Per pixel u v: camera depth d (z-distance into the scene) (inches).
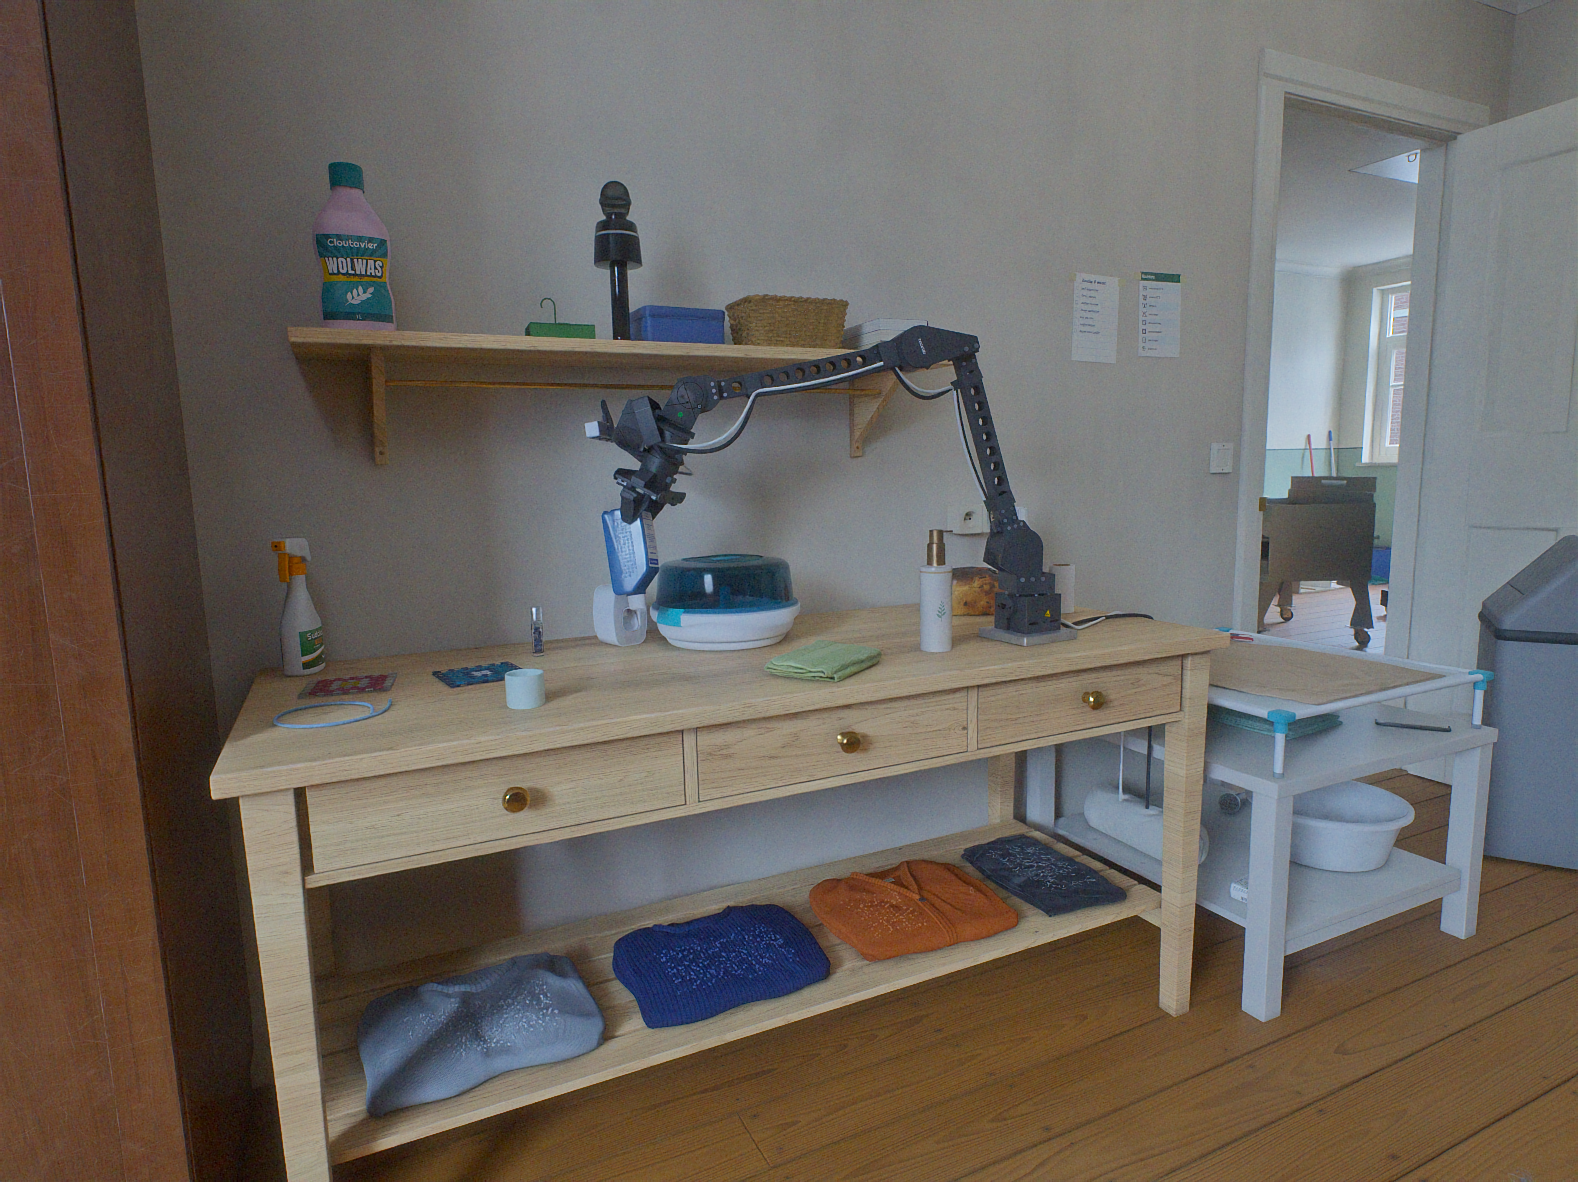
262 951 41.34
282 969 41.81
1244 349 99.08
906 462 82.01
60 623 37.50
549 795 46.50
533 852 71.33
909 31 77.09
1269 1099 60.64
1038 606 63.56
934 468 83.40
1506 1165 54.55
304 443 61.19
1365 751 72.87
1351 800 87.21
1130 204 89.76
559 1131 59.19
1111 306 90.14
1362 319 321.70
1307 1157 55.54
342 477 62.42
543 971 59.45
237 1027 57.74
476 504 66.43
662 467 58.75
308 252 59.99
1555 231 101.91
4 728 37.36
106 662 38.34
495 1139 58.61
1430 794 114.45
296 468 61.16
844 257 76.94
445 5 61.76
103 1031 40.14
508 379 66.37
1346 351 327.72
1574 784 90.81
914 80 77.84
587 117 66.61
